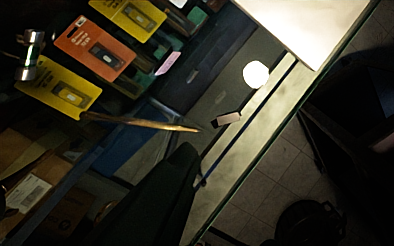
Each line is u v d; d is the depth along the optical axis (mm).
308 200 1407
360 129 1224
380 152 663
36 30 184
